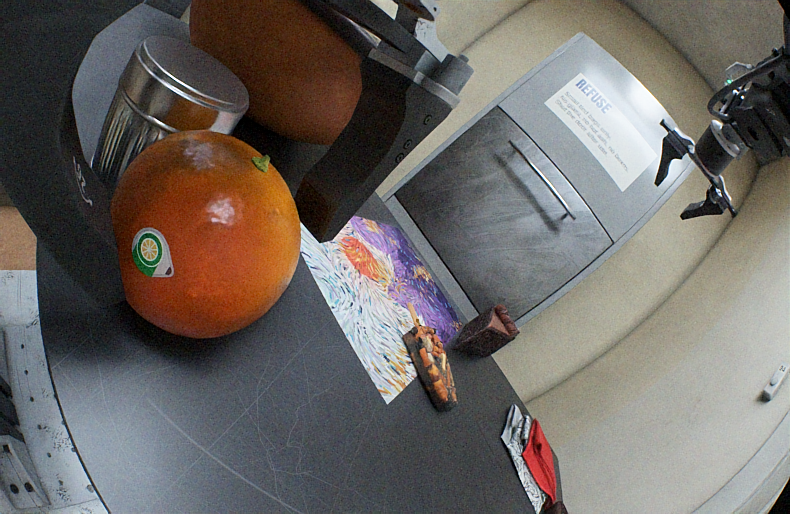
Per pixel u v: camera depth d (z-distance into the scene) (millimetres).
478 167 665
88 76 113
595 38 791
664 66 636
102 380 63
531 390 946
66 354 54
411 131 109
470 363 367
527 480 244
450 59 83
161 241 63
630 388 532
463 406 270
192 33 188
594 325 851
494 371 427
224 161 79
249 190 82
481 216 662
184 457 72
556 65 562
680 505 119
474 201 670
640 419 401
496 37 1007
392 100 97
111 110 82
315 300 207
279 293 103
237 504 73
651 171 463
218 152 79
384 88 95
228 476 80
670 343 514
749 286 287
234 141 92
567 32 851
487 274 654
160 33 246
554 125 579
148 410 73
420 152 1176
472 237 672
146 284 64
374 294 285
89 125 106
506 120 630
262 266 85
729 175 518
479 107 1059
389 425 174
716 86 462
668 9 440
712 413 206
